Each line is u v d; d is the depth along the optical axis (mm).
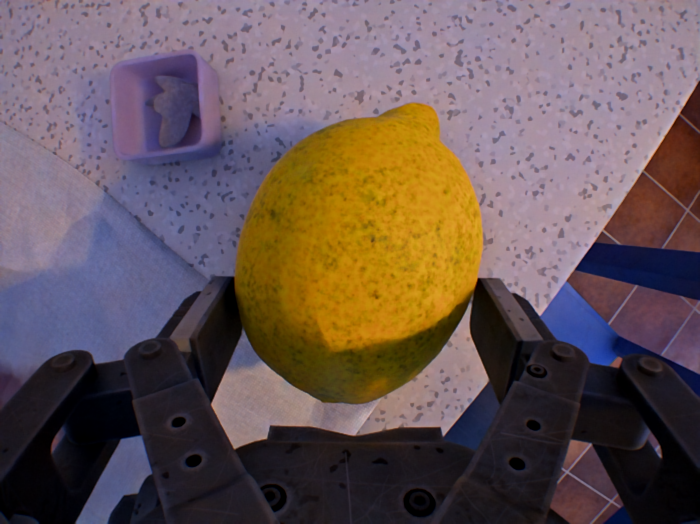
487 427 843
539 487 51
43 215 176
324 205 99
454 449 66
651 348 1050
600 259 544
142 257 174
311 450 66
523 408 66
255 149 168
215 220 171
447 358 170
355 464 63
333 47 162
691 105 988
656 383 76
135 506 87
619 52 155
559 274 164
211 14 164
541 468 54
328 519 54
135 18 166
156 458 56
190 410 65
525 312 113
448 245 103
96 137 172
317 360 105
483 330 120
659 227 1022
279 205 107
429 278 101
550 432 60
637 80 155
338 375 108
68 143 173
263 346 115
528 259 164
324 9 161
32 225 177
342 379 109
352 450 66
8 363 184
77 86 171
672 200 1014
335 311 99
